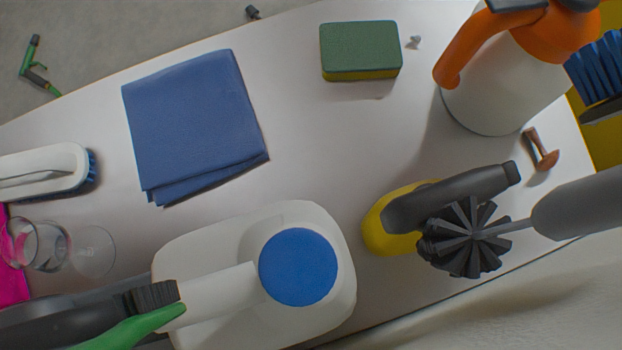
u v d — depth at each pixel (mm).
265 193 581
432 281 558
